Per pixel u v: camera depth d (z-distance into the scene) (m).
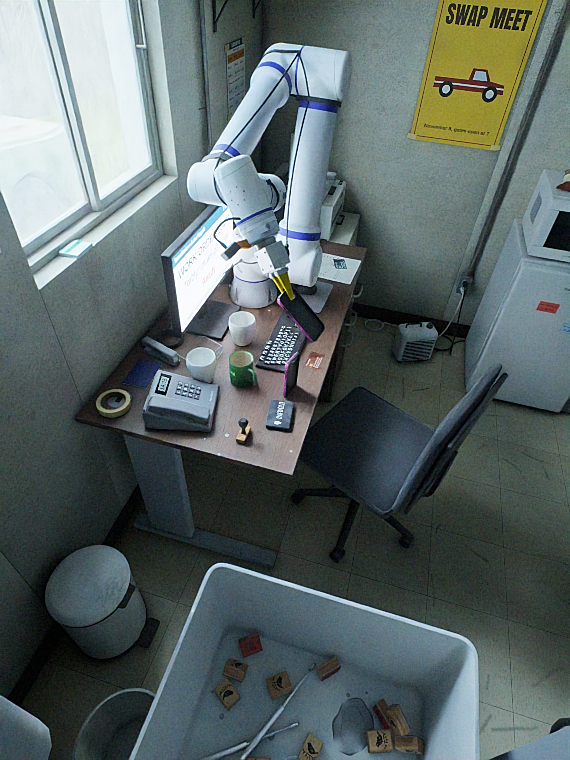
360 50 2.140
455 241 2.607
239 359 1.569
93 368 1.477
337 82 1.438
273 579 0.978
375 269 2.857
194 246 1.501
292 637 1.130
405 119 2.276
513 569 1.912
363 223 2.683
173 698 0.897
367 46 2.123
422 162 2.383
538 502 2.148
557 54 1.962
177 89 1.585
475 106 2.157
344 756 1.018
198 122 1.785
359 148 2.421
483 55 2.026
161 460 1.544
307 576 1.849
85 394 1.467
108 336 1.519
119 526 1.907
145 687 1.555
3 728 0.473
